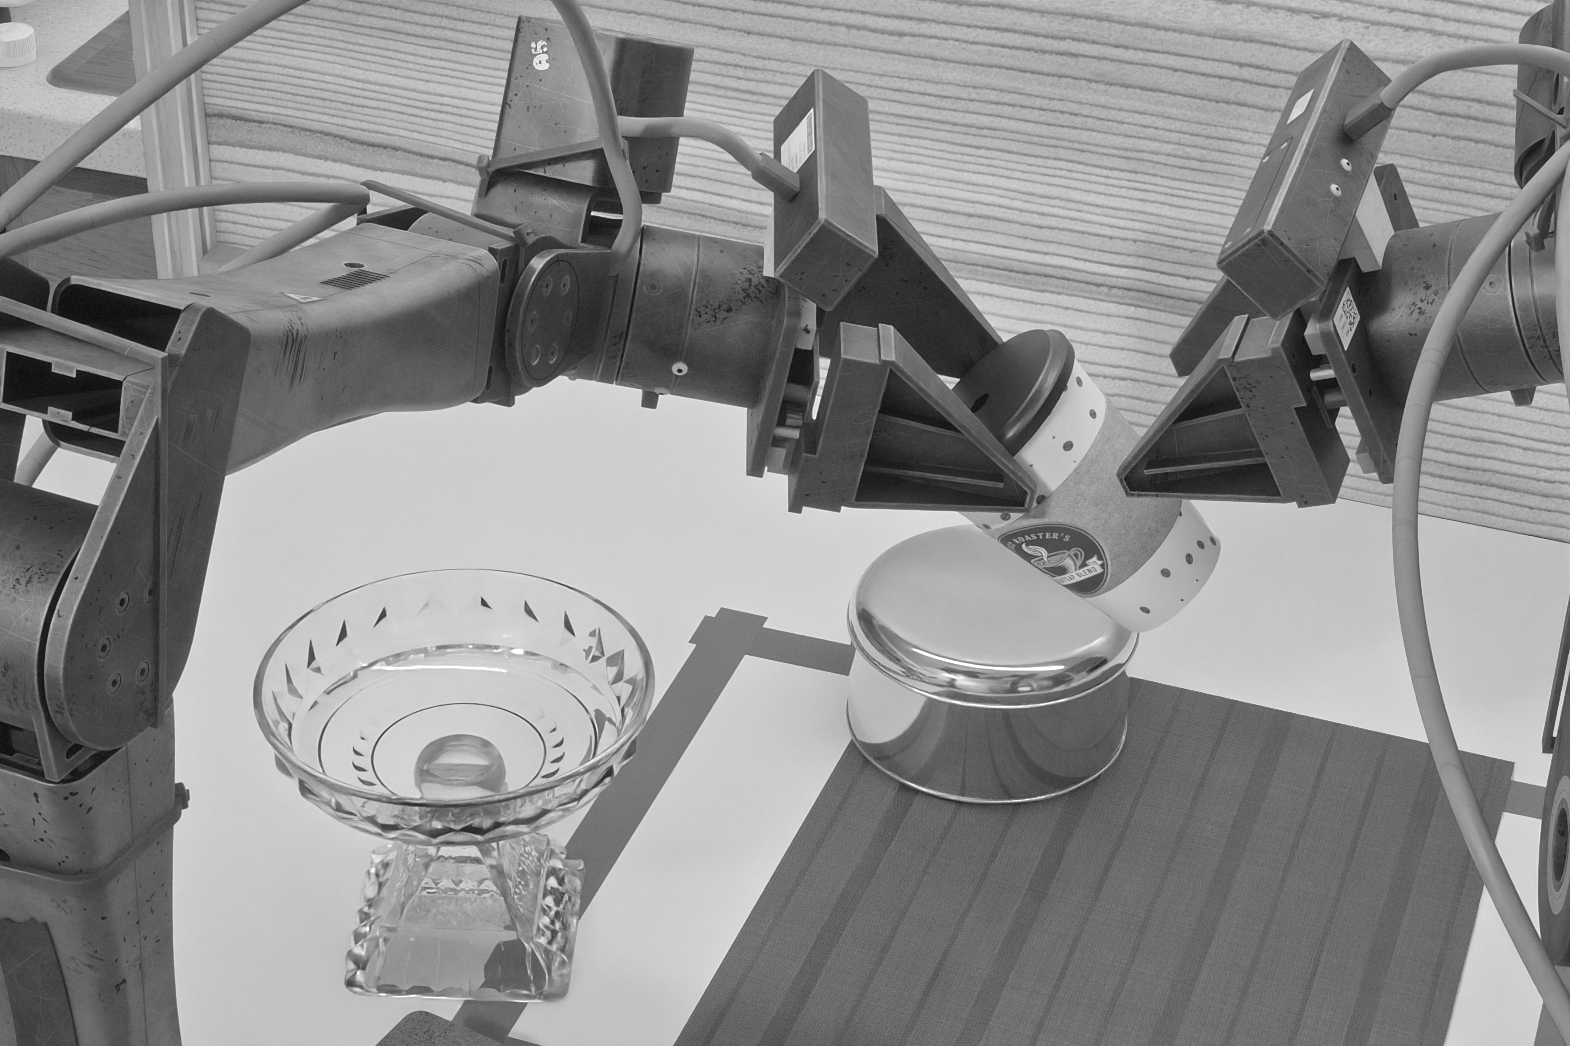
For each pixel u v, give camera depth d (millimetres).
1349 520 1641
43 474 1653
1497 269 972
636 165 1055
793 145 1073
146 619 792
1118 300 1645
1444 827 1404
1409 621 765
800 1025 1276
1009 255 1654
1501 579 1593
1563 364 762
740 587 1571
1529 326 968
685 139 1687
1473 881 1370
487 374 977
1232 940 1330
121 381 847
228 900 1342
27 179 792
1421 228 1008
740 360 1070
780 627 1540
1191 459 1047
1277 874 1371
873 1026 1277
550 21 1037
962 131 1623
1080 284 1648
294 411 856
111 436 790
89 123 796
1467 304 812
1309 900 1356
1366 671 1517
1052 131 1604
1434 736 755
